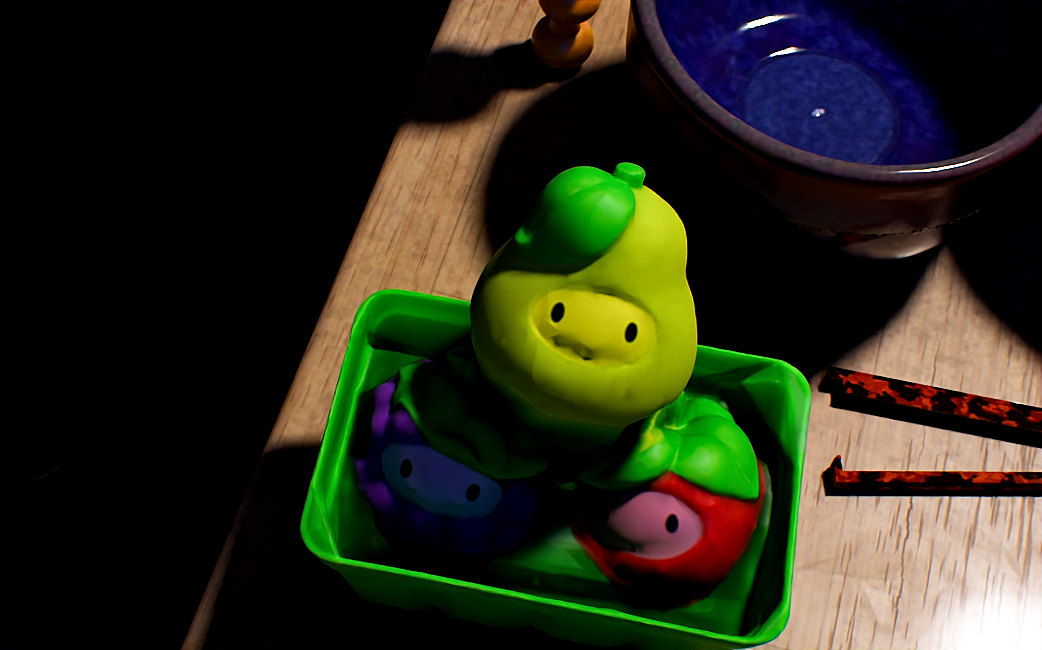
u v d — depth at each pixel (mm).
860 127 510
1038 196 538
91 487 1281
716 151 455
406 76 1709
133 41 1456
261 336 1307
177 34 1463
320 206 1382
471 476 411
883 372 500
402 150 529
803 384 435
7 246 1340
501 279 396
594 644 445
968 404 489
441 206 519
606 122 540
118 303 1320
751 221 470
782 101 513
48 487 1241
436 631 448
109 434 1254
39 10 884
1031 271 522
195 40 1461
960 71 517
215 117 1420
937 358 503
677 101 454
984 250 525
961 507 478
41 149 1390
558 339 387
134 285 1330
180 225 1362
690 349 398
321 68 1706
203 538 1435
